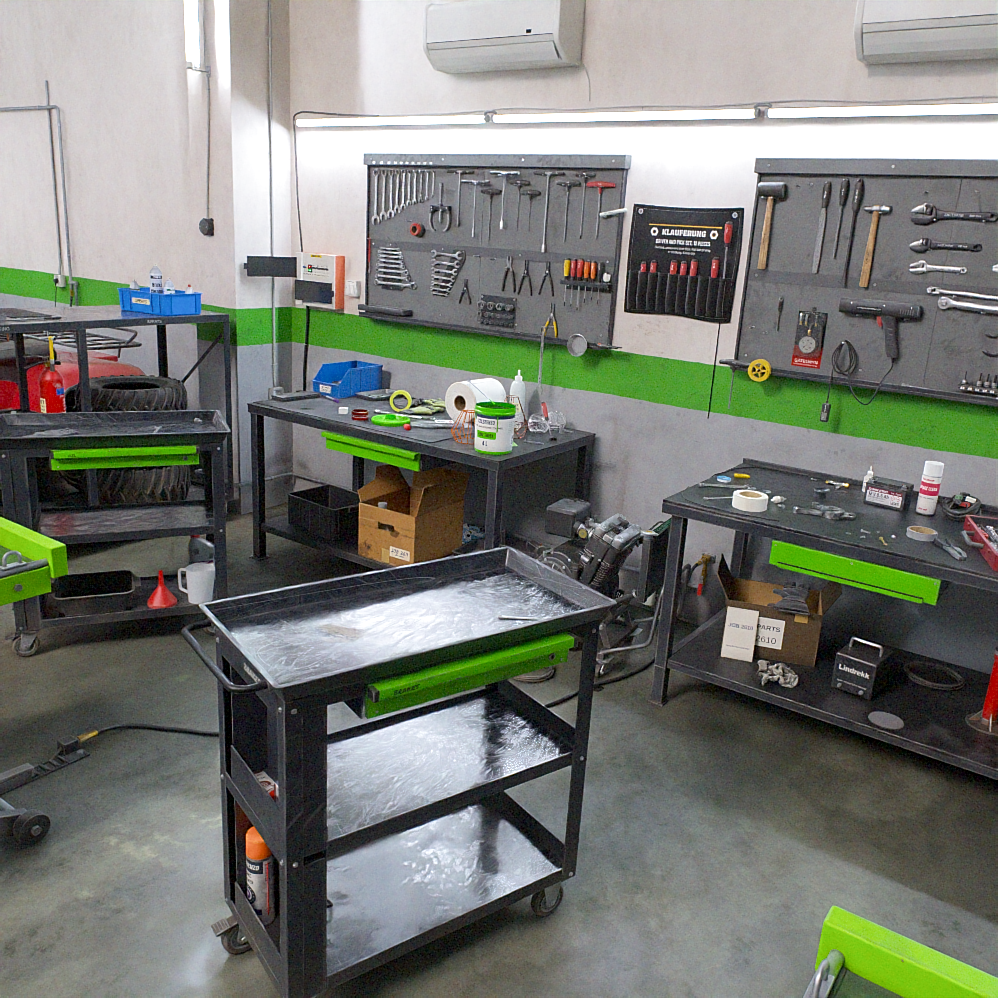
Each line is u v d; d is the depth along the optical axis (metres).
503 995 2.187
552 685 3.700
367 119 4.839
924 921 2.514
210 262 5.257
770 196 3.710
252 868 2.106
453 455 3.926
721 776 3.139
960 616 3.672
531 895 2.522
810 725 3.511
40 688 3.440
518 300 4.564
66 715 3.269
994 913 2.561
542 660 2.122
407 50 4.676
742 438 4.053
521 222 4.463
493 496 3.855
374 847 2.449
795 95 3.639
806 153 3.659
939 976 1.172
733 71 3.759
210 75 4.944
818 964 1.269
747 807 2.975
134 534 3.671
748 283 3.877
